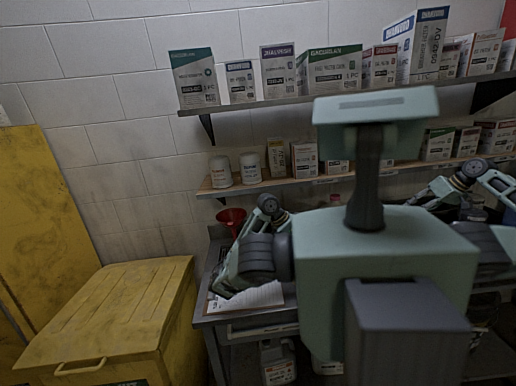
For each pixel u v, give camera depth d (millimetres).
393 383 332
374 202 415
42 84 1062
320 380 1208
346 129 403
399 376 326
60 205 1152
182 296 1077
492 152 1043
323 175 1032
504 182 706
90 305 995
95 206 1280
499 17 1114
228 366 1559
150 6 992
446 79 890
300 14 1043
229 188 1005
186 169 1249
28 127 1045
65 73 1053
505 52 924
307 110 1191
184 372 1075
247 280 507
